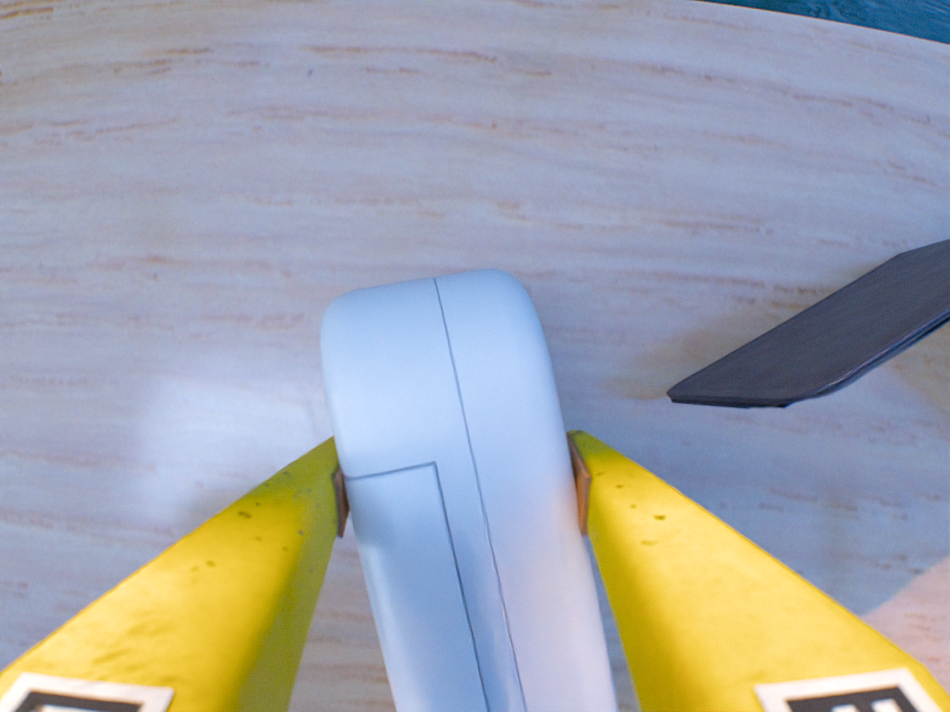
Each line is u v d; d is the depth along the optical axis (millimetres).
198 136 220
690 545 99
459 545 133
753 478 227
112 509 216
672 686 77
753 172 229
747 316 228
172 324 219
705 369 223
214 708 66
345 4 223
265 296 220
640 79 228
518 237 225
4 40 217
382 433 132
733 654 72
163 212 219
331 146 222
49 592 215
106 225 218
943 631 230
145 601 82
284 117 222
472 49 225
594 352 225
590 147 227
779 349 187
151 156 219
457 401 134
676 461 226
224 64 221
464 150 225
